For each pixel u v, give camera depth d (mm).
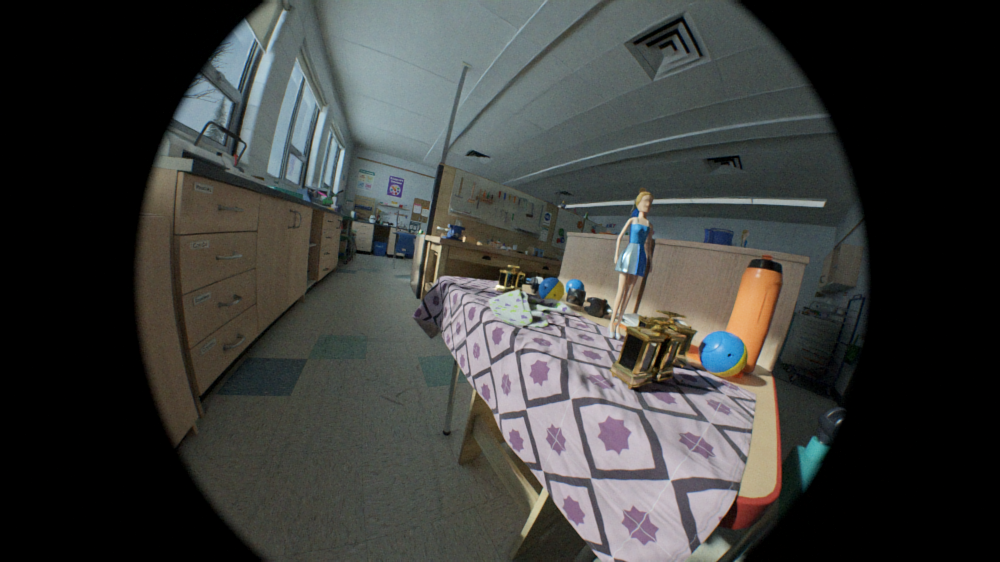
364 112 3347
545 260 2436
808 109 1139
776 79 1089
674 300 607
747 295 315
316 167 2771
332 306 1696
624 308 405
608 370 261
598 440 171
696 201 4133
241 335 688
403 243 3960
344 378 921
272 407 624
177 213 351
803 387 1570
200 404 448
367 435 669
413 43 1816
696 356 365
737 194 3252
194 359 432
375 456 599
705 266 537
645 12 1096
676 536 99
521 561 385
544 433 231
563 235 3348
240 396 600
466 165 5612
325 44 1736
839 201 1930
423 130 3920
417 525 431
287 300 1221
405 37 1731
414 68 2218
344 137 3903
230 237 598
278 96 1330
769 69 1049
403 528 414
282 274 1115
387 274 3469
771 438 140
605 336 405
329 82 2286
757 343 295
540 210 3034
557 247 3395
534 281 708
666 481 119
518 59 1882
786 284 367
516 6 1315
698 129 2164
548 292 596
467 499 535
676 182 3730
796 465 190
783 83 1082
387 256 5586
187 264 405
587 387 210
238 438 458
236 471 371
